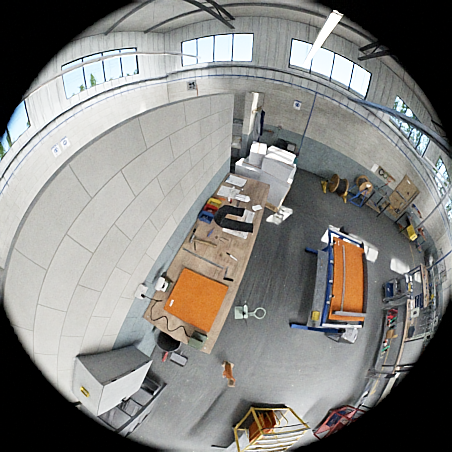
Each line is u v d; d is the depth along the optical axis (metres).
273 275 2.168
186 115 0.771
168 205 1.028
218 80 2.689
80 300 0.363
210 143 1.292
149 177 0.728
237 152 3.339
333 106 2.046
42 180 0.956
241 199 1.855
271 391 0.912
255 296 1.969
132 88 2.066
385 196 2.505
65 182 0.255
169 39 1.237
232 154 3.444
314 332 1.511
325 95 1.905
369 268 2.070
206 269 1.346
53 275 0.223
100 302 0.510
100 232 0.495
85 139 1.738
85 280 0.413
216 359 1.355
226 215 1.737
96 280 0.489
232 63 2.108
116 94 1.753
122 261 0.688
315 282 1.860
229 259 1.417
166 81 2.898
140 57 1.393
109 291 0.590
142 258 0.886
